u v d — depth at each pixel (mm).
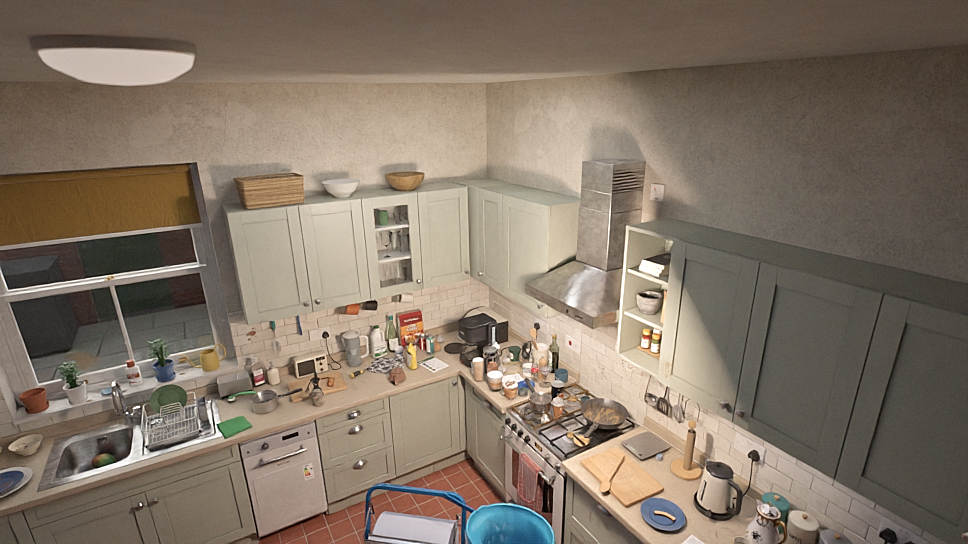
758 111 2113
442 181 3911
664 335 2366
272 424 3102
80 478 2679
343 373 3672
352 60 1633
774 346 1915
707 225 2423
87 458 3027
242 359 3506
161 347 3286
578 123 3064
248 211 2975
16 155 2631
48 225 2873
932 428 1530
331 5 718
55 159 2713
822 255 1949
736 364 2062
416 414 3668
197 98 2958
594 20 899
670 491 2515
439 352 3953
